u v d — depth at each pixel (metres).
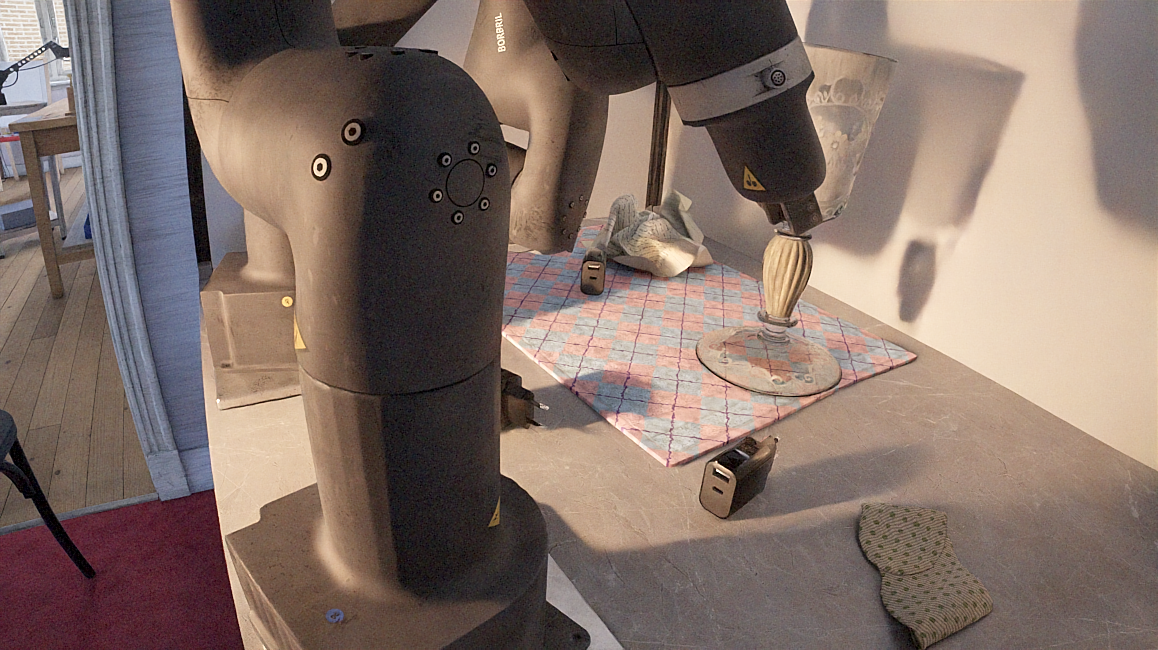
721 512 0.437
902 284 0.735
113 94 1.123
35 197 2.364
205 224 0.757
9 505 1.364
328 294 0.202
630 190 1.101
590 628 0.335
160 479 1.478
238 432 0.486
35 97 4.464
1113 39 0.459
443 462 0.236
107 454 1.631
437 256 0.203
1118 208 0.485
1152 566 0.371
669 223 0.921
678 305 0.766
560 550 0.405
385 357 0.211
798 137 0.316
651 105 1.057
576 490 0.462
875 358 0.668
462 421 0.235
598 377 0.604
